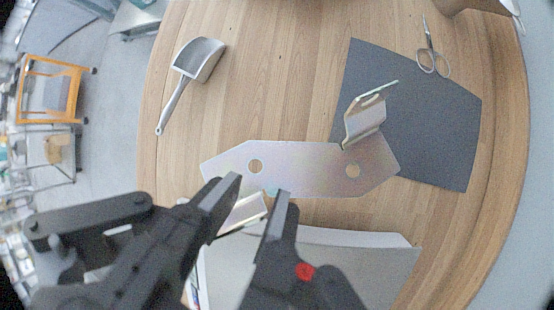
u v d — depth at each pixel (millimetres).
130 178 1048
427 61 182
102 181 1087
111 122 1036
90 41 1024
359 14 185
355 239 175
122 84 1006
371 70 187
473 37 167
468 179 184
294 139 203
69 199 1195
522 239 88
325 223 207
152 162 219
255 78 201
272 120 203
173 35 205
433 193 194
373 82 188
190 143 212
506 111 148
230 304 167
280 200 89
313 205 206
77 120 928
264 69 200
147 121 216
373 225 203
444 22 172
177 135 213
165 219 54
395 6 179
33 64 1282
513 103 131
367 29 186
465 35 170
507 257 105
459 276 178
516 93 122
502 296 75
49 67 1153
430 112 184
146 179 222
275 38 196
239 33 198
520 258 78
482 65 170
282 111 201
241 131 206
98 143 1065
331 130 196
